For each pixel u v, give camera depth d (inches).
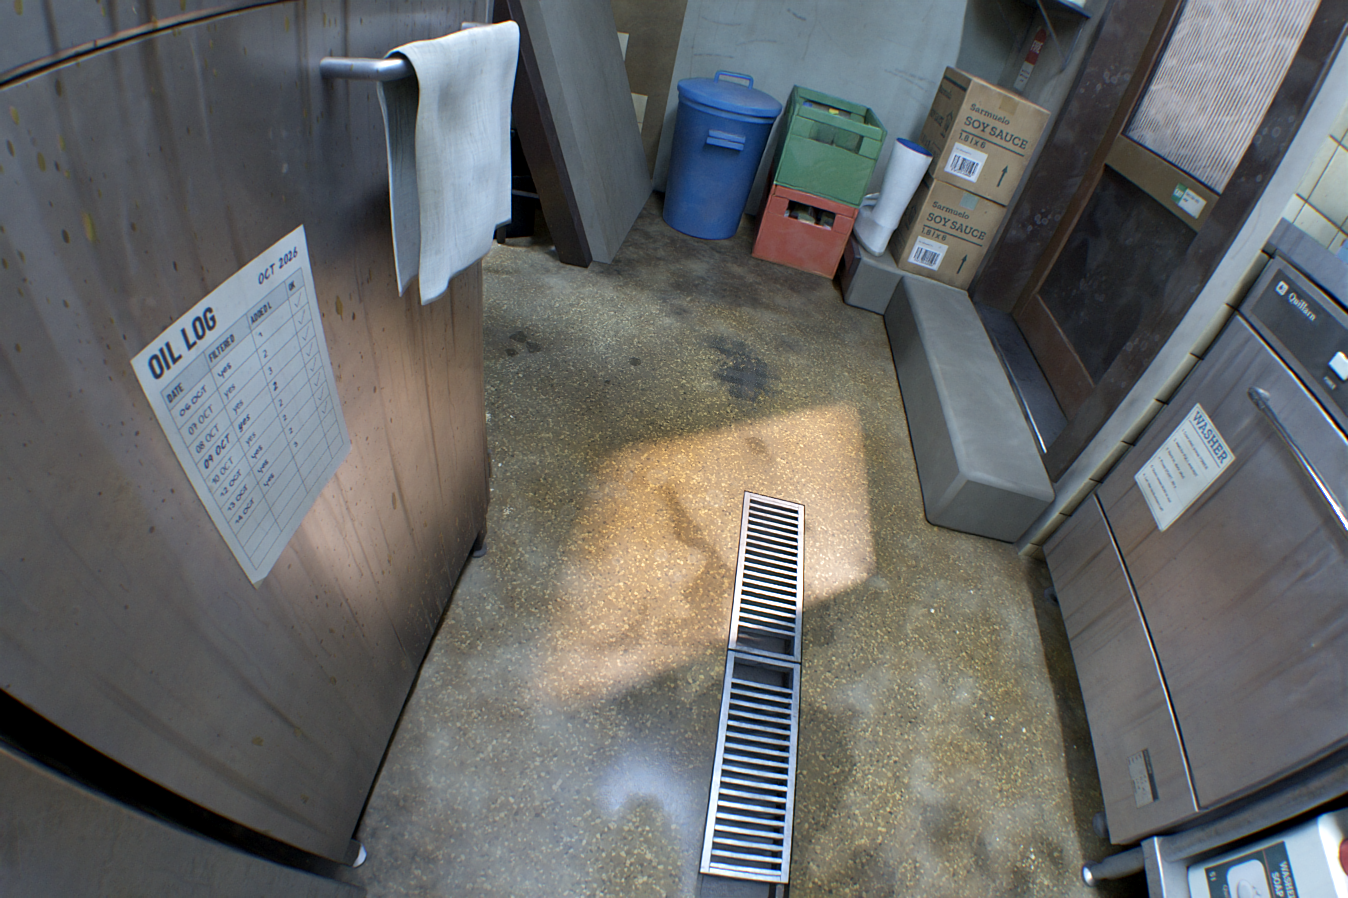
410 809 23.49
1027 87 54.28
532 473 39.93
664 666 31.96
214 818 20.10
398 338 17.11
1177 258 36.12
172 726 9.11
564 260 60.49
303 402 12.76
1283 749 16.23
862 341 61.66
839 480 45.53
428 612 25.69
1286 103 20.47
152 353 7.63
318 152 10.57
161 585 8.71
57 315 5.54
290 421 12.37
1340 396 17.42
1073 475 38.90
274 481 12.17
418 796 24.04
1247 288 25.15
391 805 23.37
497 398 44.41
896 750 30.43
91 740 6.79
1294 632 17.67
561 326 52.60
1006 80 59.76
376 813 22.90
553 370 48.03
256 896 11.46
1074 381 47.67
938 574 40.57
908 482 47.03
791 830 26.42
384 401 17.22
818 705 31.83
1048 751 31.38
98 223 5.84
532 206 61.24
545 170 53.52
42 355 5.42
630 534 38.03
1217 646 21.96
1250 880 16.31
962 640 36.73
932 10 57.95
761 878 24.43
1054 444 41.56
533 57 47.51
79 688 6.59
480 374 26.21
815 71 66.11
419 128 10.87
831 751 29.89
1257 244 23.72
